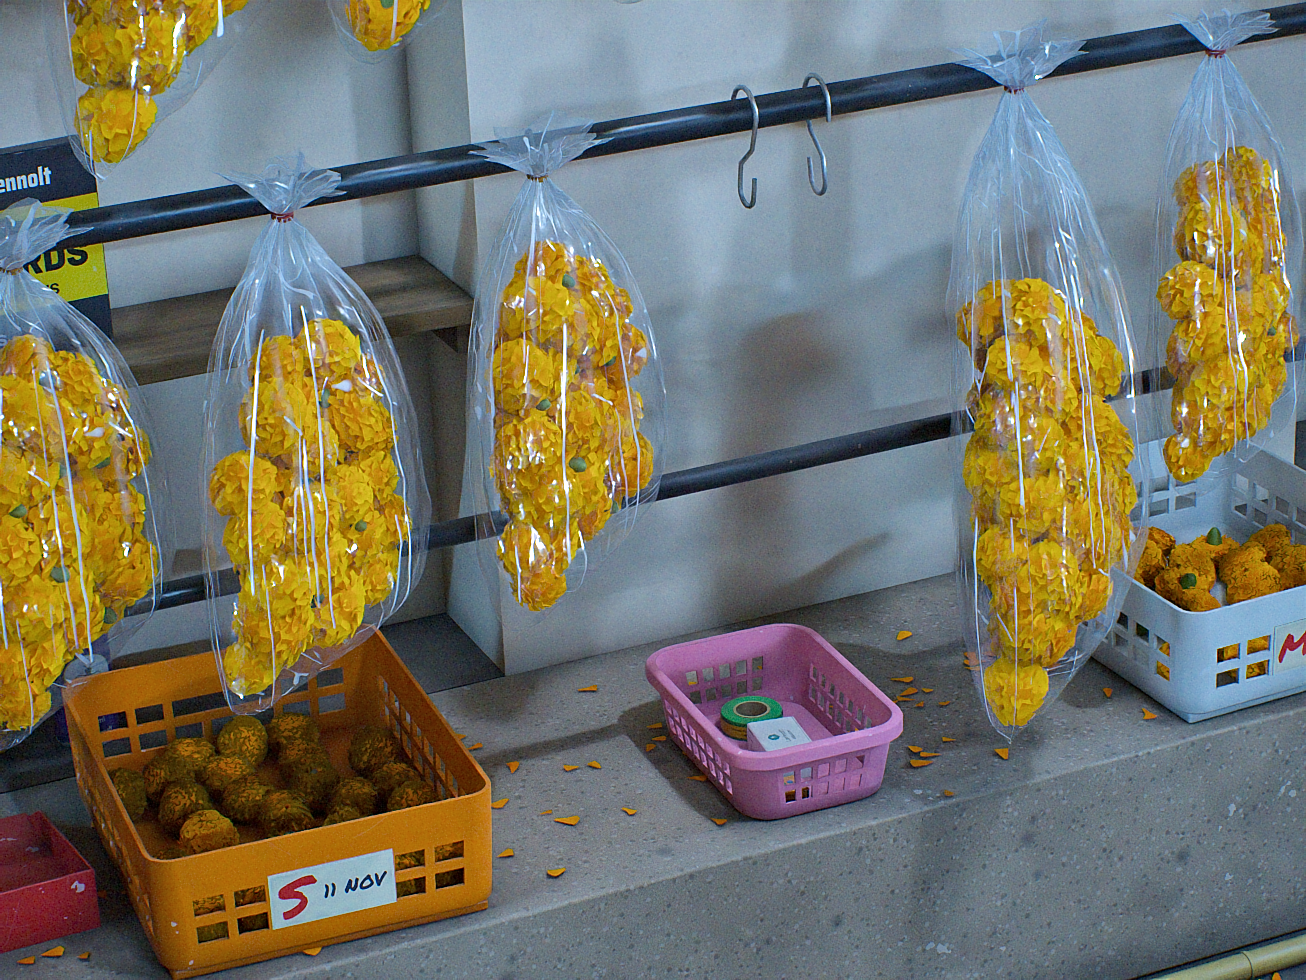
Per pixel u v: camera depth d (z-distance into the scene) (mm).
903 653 3066
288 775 2824
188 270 2951
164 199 2400
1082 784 2851
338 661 2911
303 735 2870
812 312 3059
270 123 2934
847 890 2781
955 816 2803
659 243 2964
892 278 3084
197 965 2563
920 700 2974
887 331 3103
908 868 2801
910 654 3063
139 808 2778
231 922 2558
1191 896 2953
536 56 2846
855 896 2787
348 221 3001
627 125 2535
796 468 2714
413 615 3178
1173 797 2901
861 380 3110
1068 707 2949
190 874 2527
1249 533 3243
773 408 3079
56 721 2950
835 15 2958
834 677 2898
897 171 3044
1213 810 2927
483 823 2614
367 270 2998
